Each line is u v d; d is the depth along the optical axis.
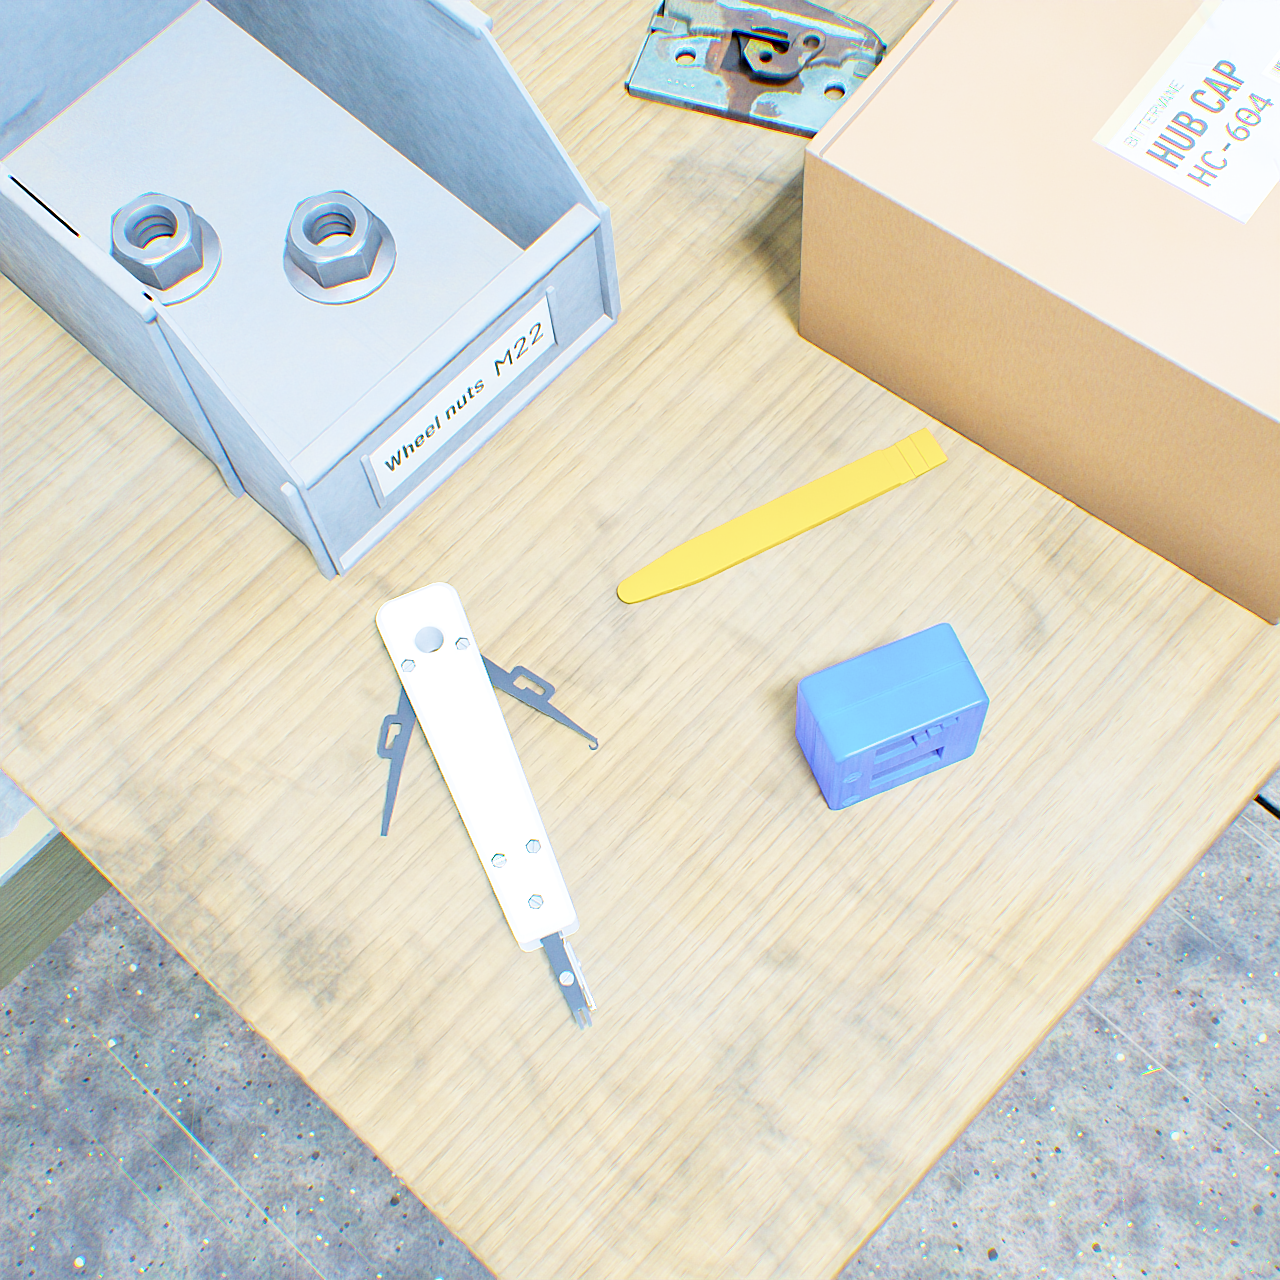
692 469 0.694
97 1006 1.512
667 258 0.730
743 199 0.738
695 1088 0.607
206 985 1.513
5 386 0.724
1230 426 0.581
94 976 1.521
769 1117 0.602
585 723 0.658
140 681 0.673
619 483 0.693
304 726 0.663
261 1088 1.479
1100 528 0.675
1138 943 1.484
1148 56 0.618
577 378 0.711
